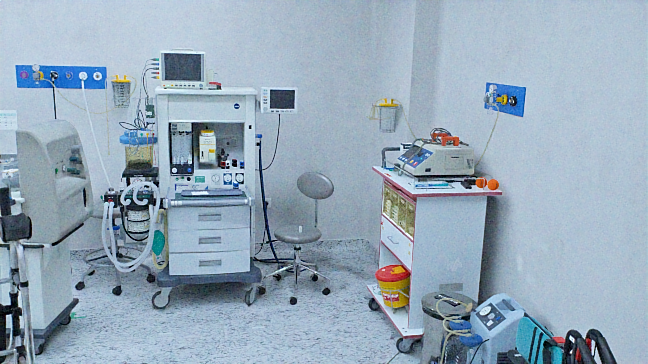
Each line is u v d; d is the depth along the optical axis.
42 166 3.221
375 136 5.233
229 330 3.882
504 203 3.569
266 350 3.642
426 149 3.747
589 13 2.780
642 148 2.468
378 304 4.243
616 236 2.628
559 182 3.030
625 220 2.572
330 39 5.074
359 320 4.082
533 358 2.296
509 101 3.442
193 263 4.151
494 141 3.674
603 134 2.700
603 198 2.707
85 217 3.646
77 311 4.087
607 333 2.697
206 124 4.480
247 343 3.721
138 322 3.954
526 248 3.341
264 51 4.982
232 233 4.166
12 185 3.397
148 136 4.092
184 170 4.285
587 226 2.821
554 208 3.076
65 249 3.722
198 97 4.237
